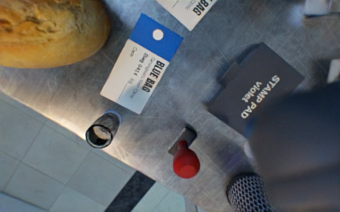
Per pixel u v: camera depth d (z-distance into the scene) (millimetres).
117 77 236
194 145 266
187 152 204
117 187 1242
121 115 251
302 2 222
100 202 1268
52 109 246
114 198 1264
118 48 229
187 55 233
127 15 220
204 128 259
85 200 1260
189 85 243
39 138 1136
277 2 221
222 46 232
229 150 269
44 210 1255
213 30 227
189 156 198
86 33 176
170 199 1279
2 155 1157
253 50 225
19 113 1092
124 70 234
